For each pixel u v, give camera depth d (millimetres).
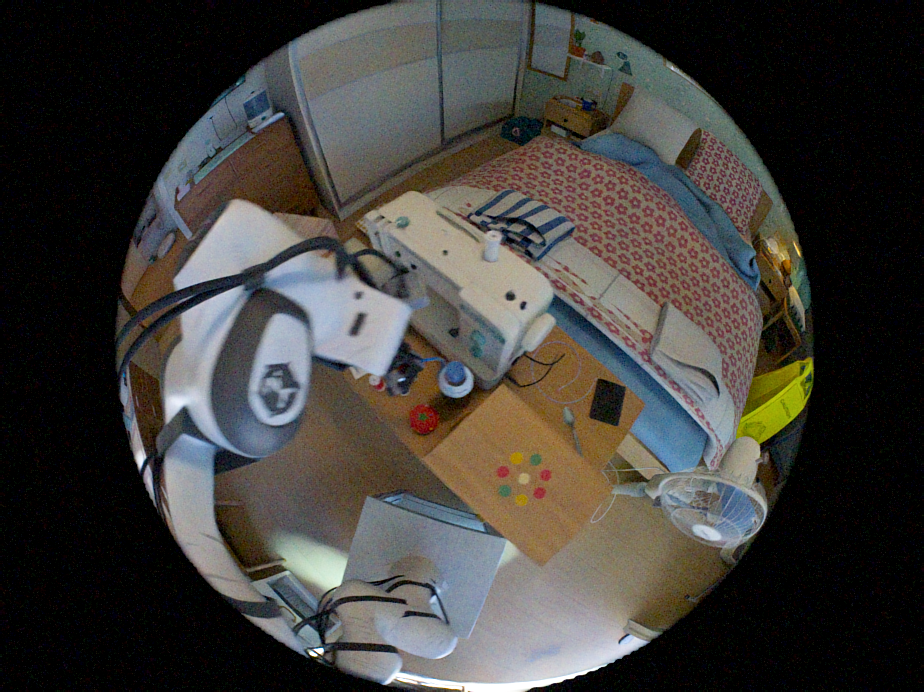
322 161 1475
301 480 1282
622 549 1144
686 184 1310
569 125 1817
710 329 970
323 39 730
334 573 1096
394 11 769
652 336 870
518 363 751
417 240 541
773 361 1532
